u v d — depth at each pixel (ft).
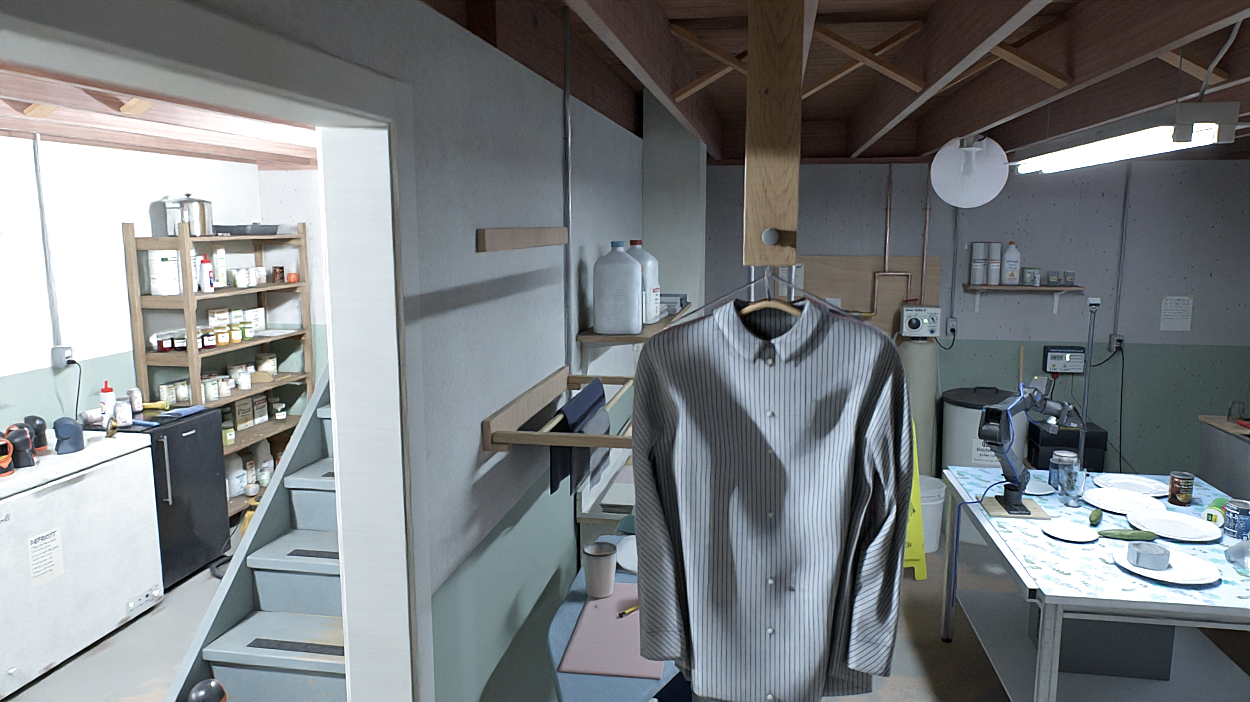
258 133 12.599
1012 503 9.839
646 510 4.981
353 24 4.043
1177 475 10.044
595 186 9.591
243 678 8.095
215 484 14.450
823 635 4.911
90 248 14.051
